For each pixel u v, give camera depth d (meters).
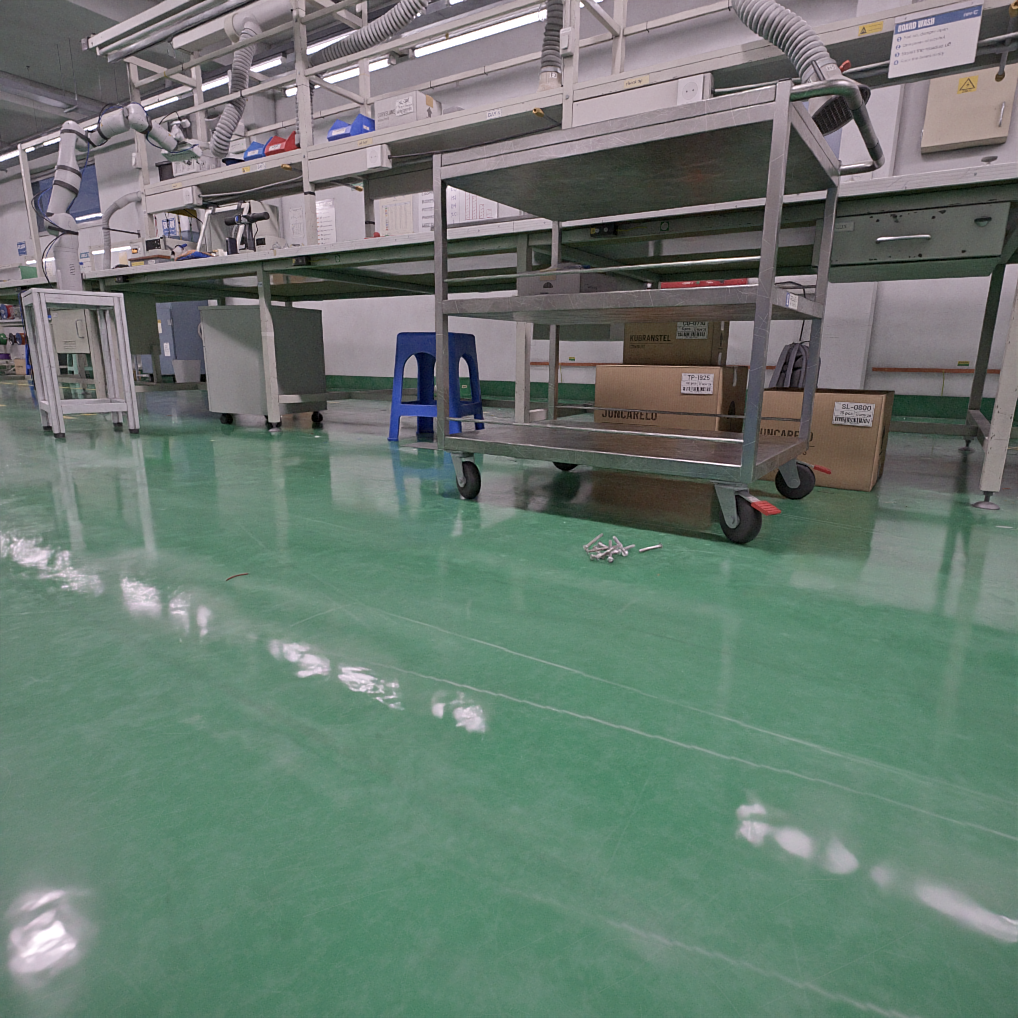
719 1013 0.374
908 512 1.601
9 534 1.334
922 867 0.483
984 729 0.664
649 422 2.156
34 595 1.003
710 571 1.146
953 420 4.034
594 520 1.493
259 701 0.704
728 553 1.252
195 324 7.679
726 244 2.368
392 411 2.810
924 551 1.277
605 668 0.786
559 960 0.406
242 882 0.463
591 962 0.405
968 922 0.436
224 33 3.660
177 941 0.416
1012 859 0.491
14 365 11.260
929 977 0.397
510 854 0.492
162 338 7.590
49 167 9.429
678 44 4.612
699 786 0.572
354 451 2.513
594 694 0.725
